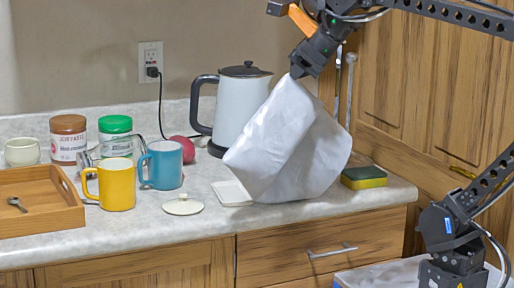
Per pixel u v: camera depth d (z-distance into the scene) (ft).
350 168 5.695
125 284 4.903
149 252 4.887
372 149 6.980
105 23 6.265
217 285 5.197
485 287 4.347
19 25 5.949
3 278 4.487
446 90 5.857
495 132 5.341
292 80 4.883
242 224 5.017
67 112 6.278
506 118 5.213
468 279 4.258
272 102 4.807
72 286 4.712
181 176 5.499
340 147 5.108
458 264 4.222
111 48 6.353
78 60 6.258
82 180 5.042
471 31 5.488
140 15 6.380
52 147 5.882
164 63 6.606
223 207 5.162
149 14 6.412
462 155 5.748
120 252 4.794
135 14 6.358
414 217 6.435
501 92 5.235
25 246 4.445
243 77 5.982
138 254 4.855
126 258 4.825
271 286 5.406
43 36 6.065
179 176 5.464
